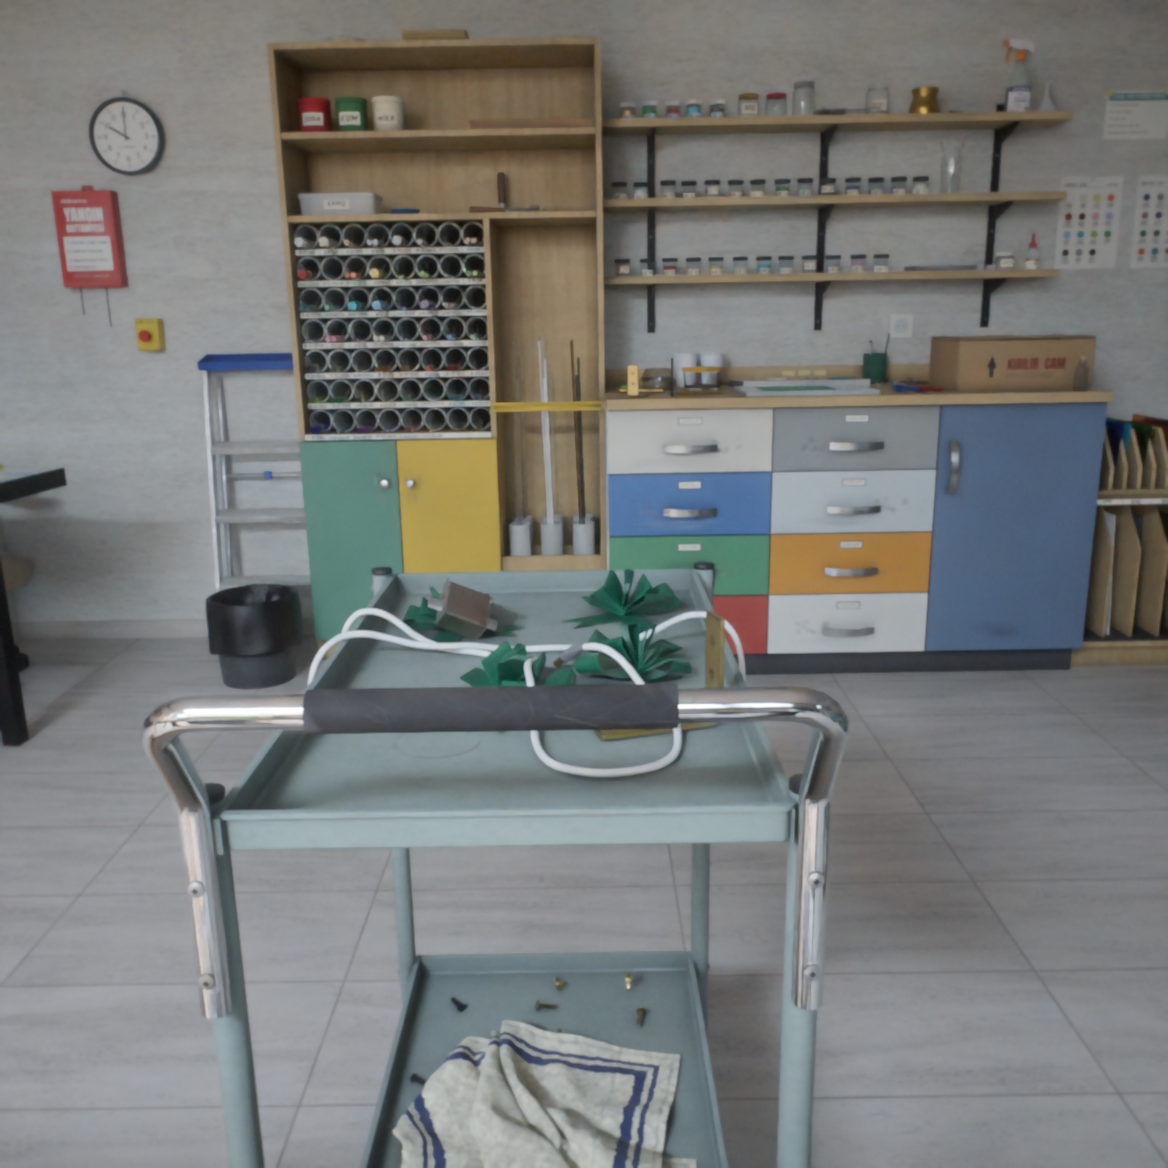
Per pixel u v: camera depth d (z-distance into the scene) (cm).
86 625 396.1
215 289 367.1
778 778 75.2
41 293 367.4
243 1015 76.3
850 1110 156.9
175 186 358.8
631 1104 124.6
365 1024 177.8
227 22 346.3
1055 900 211.4
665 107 352.9
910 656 344.2
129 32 347.0
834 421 318.4
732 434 319.3
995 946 196.5
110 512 386.5
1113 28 347.1
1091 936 199.1
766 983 186.9
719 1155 115.0
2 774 279.0
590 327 368.2
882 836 238.3
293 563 391.3
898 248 364.1
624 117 341.9
